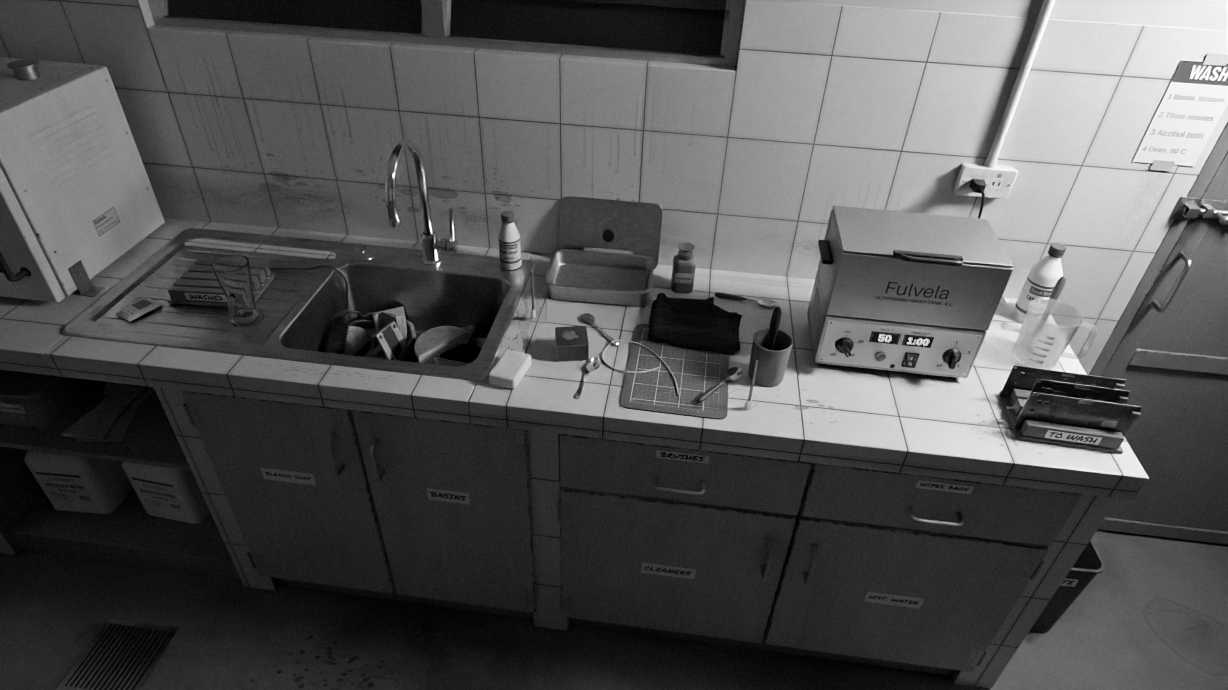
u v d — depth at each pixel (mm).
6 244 1618
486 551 1824
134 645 1953
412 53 1718
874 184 1765
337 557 1921
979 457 1433
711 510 1629
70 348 1605
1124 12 1487
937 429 1493
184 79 1829
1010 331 1776
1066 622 2105
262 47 1755
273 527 1878
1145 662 2015
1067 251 1804
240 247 1966
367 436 1627
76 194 1721
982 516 1533
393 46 1716
